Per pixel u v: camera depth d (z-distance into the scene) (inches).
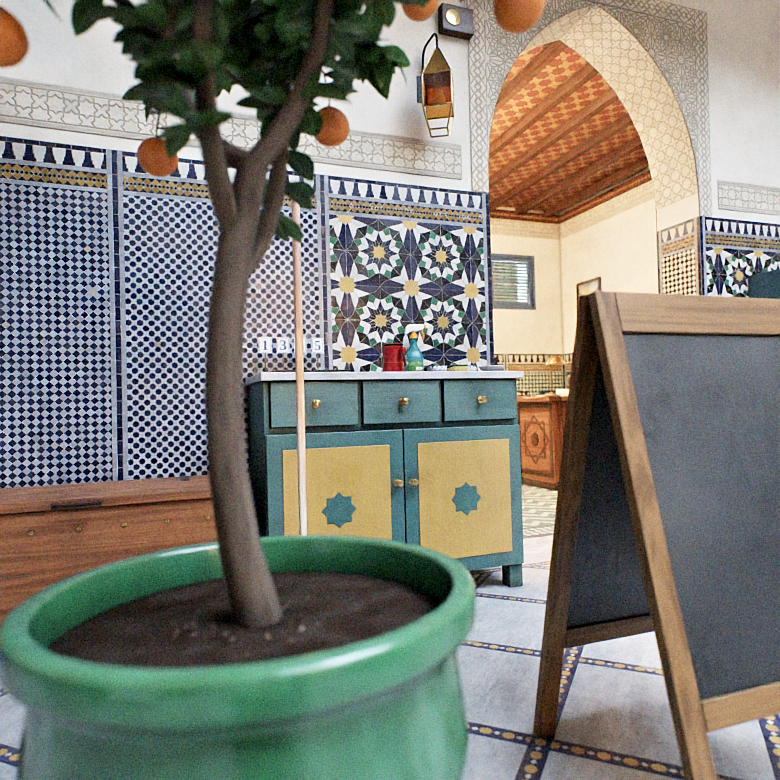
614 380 42.05
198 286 93.06
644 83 131.61
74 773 20.88
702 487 42.59
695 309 46.52
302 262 98.93
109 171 89.20
